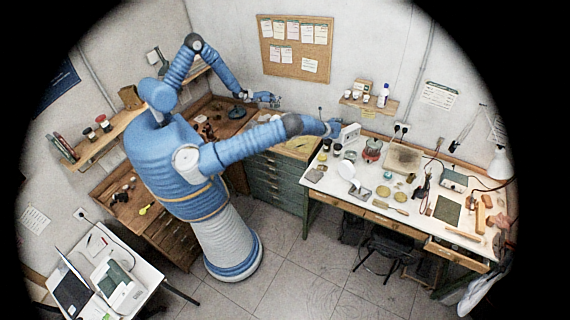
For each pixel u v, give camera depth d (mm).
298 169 1789
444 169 1358
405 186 1402
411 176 1367
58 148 1154
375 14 1088
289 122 869
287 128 877
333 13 1204
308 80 1635
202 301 2022
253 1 1375
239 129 1983
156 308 1921
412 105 1369
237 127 1982
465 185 1258
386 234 1601
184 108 2110
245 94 1431
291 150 1692
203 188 1111
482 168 1355
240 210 2567
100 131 1456
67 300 1358
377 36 1178
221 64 1205
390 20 1070
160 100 854
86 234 1697
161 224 1649
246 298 1995
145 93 863
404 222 1276
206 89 2245
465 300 1210
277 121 877
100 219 1782
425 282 1758
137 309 1306
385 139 1647
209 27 1708
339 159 1607
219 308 1970
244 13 1477
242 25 1562
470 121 1155
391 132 1601
